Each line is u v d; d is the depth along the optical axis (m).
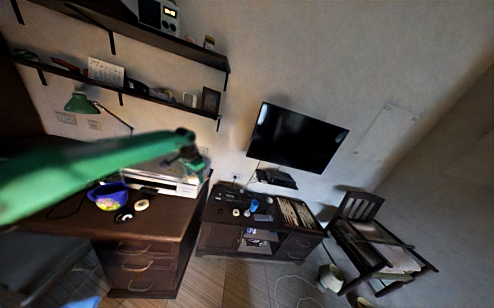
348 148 1.109
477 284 0.745
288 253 1.067
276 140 0.809
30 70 0.740
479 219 0.785
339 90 0.889
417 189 1.064
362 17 0.719
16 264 0.465
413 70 0.858
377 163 1.204
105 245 0.513
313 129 0.790
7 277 0.435
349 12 0.706
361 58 0.809
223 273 0.952
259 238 1.019
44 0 0.546
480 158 0.829
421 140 1.110
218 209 0.911
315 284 1.063
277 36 0.735
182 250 0.670
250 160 1.106
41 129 0.864
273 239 1.047
